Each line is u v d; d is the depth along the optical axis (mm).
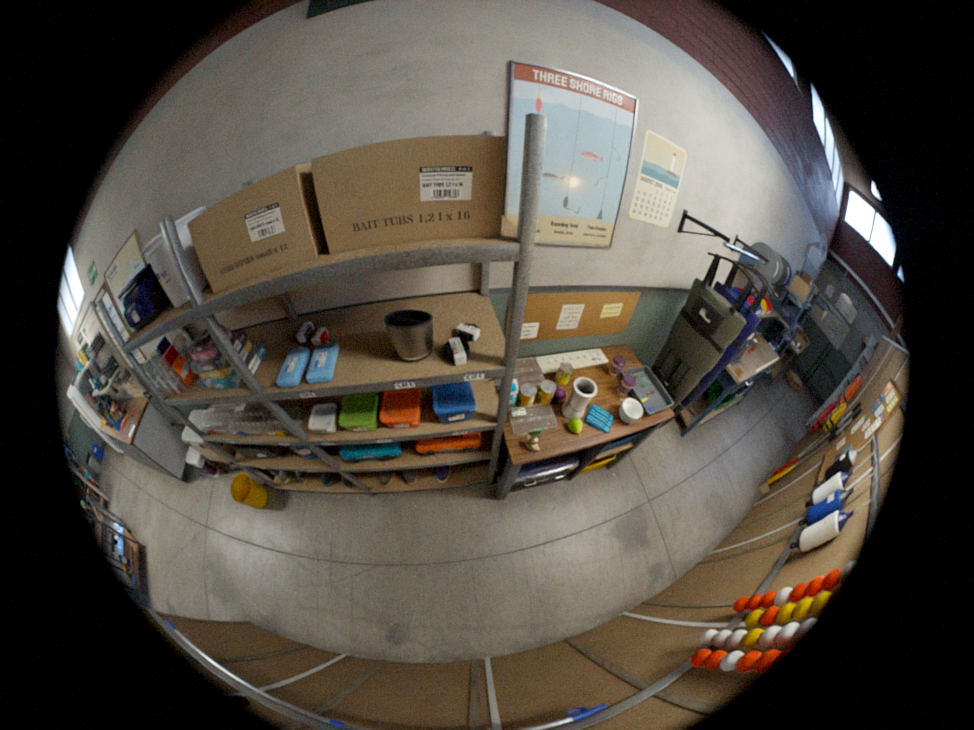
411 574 1164
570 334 1341
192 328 746
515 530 1422
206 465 1210
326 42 201
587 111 537
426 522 1446
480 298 1013
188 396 557
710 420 1952
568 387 1258
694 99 390
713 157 602
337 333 846
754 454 1536
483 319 911
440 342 818
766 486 1135
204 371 539
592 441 1033
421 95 466
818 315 1725
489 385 1136
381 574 1134
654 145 620
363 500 1510
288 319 919
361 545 1263
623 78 410
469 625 920
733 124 406
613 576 1099
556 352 1439
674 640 312
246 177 455
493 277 1018
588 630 821
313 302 912
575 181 748
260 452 991
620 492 1567
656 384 1233
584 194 788
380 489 1486
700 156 617
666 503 1433
